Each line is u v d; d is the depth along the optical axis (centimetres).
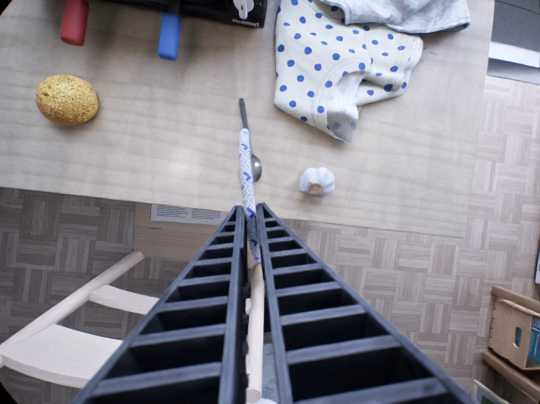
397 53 36.0
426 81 38.6
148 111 35.2
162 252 64.7
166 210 63.2
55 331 36.1
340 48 34.0
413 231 38.8
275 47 35.7
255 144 36.5
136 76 34.9
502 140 121.2
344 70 33.9
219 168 36.1
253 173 36.3
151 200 35.4
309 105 34.0
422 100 38.6
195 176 35.9
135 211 64.0
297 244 8.4
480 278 121.3
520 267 123.1
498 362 114.1
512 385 114.3
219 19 34.0
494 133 120.8
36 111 33.9
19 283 103.4
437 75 38.8
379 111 38.1
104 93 34.6
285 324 5.3
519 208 122.6
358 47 35.1
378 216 38.3
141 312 45.7
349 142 35.8
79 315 105.7
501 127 121.1
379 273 116.8
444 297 119.8
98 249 105.9
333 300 6.4
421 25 37.6
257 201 36.7
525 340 106.2
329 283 6.4
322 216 37.5
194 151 35.8
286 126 36.9
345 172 37.7
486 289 121.7
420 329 119.0
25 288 103.6
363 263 116.1
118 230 106.5
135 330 5.3
